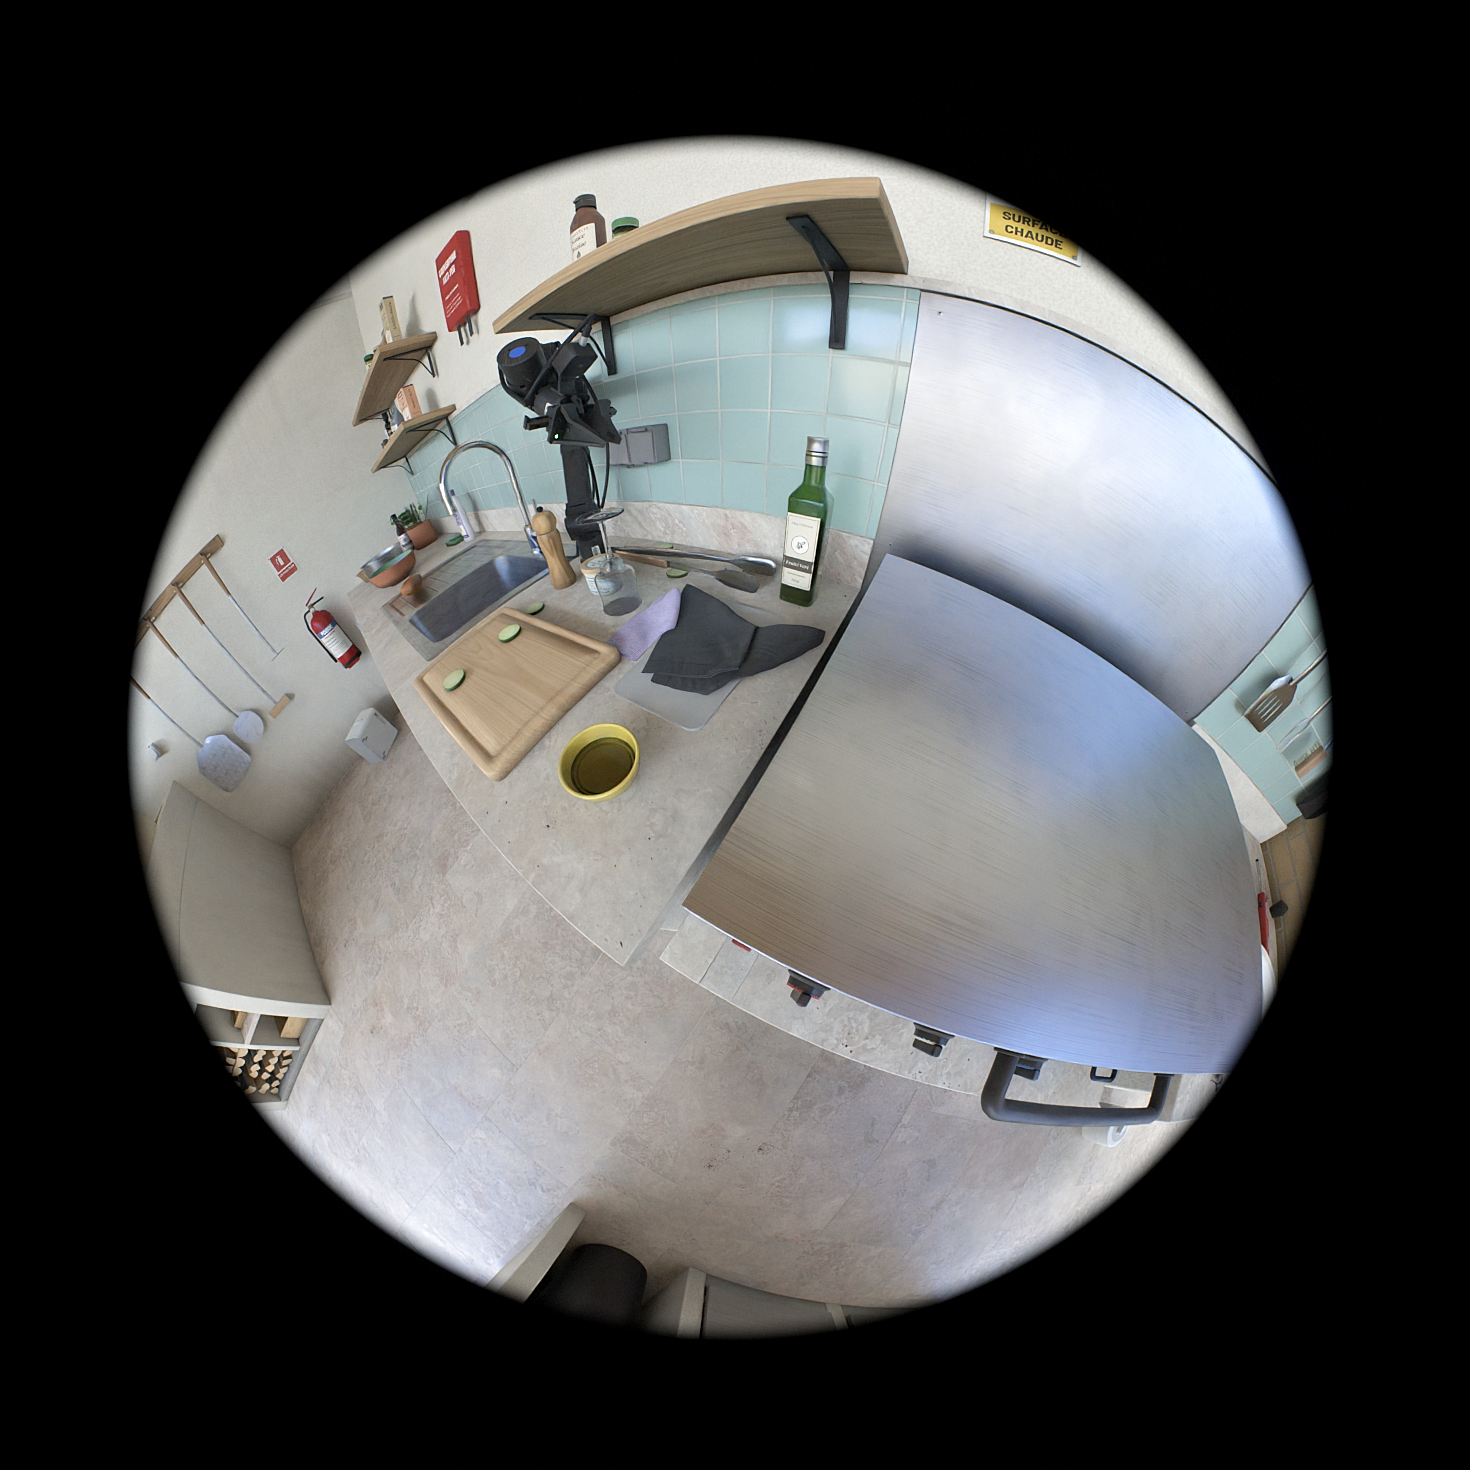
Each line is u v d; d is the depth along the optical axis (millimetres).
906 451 336
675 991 858
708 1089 659
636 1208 347
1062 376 123
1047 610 370
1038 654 264
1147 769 170
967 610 305
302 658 871
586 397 281
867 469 387
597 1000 824
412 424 471
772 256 133
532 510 809
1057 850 144
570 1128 526
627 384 409
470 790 311
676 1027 786
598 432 324
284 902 647
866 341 227
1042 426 193
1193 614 173
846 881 149
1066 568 306
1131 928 99
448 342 333
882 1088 618
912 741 198
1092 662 266
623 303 241
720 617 461
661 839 285
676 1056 726
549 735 357
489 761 309
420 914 914
